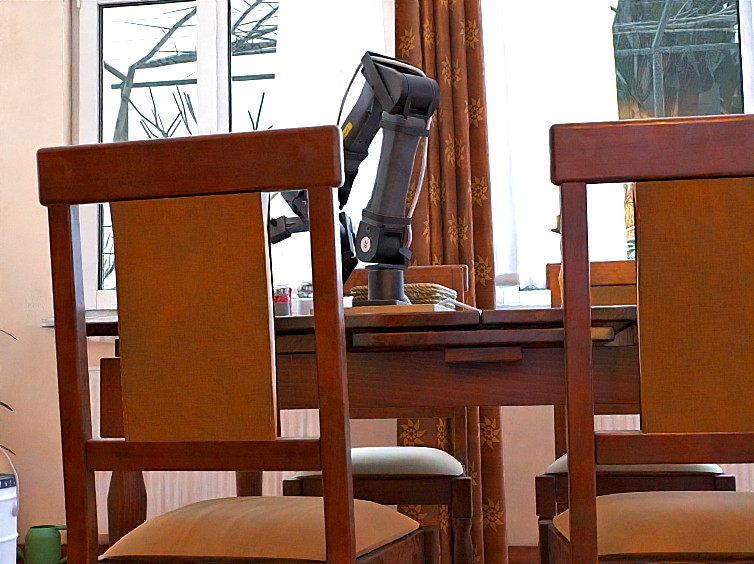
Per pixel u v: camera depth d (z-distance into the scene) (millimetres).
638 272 1271
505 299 3845
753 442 1263
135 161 1313
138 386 1331
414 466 2443
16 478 2961
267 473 3722
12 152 4114
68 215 1342
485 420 3435
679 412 1271
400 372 1715
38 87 4120
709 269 1257
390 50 3912
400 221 1827
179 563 1677
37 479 3989
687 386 1267
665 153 1256
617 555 1315
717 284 1256
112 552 1393
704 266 1258
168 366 1317
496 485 3404
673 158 1256
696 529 1330
